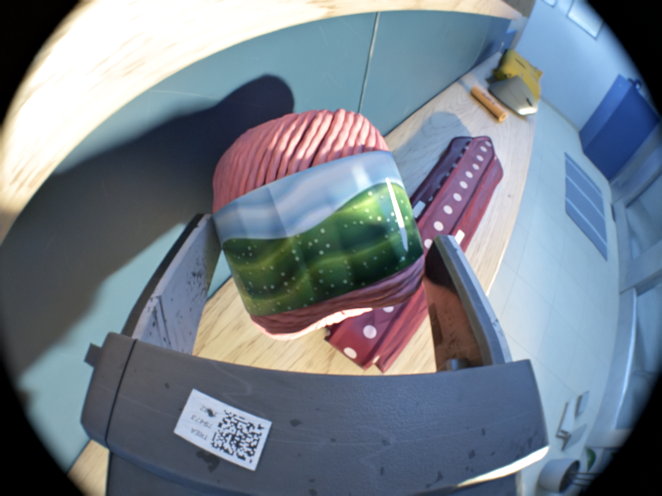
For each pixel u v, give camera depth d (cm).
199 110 9.5
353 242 8.0
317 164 8.0
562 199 133.6
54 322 7.1
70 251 7.1
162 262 6.9
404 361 19.5
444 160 28.4
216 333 19.3
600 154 159.5
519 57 43.5
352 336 16.8
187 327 7.5
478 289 7.4
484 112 38.4
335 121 8.5
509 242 111.0
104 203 7.9
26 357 5.2
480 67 51.5
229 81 9.7
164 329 6.0
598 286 104.9
